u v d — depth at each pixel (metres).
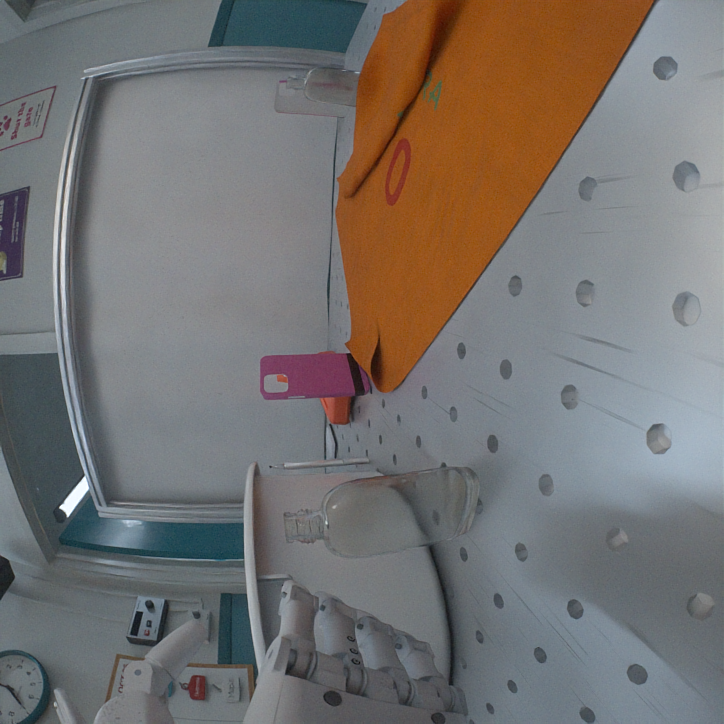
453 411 0.258
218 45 0.707
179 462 0.785
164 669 0.070
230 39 0.715
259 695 0.061
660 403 0.091
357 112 0.400
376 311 0.425
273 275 0.749
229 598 1.049
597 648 0.091
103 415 0.701
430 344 0.293
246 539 0.238
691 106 0.054
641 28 0.056
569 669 0.101
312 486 0.340
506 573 0.172
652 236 0.090
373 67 0.347
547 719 0.096
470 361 0.228
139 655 0.675
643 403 0.099
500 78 0.153
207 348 0.730
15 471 0.802
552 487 0.158
